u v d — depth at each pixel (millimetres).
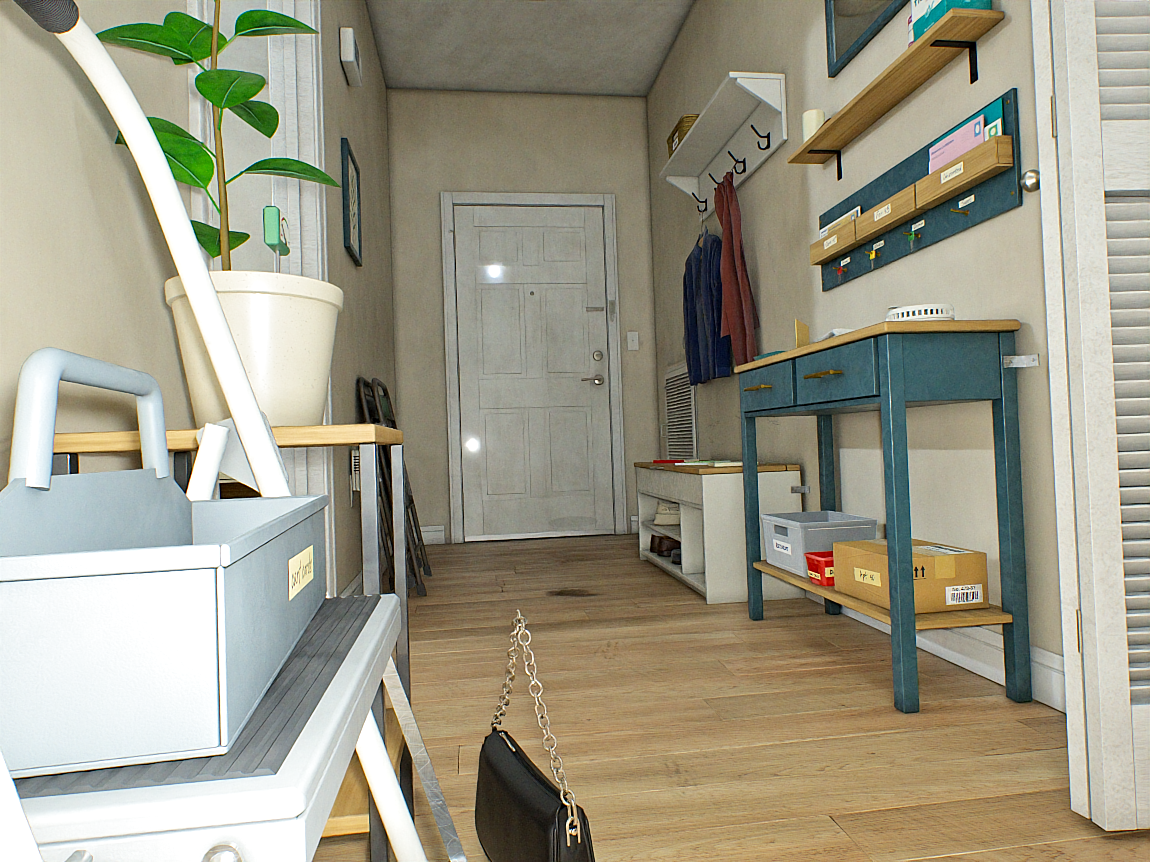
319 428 733
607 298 4424
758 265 2865
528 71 4145
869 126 2050
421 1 3461
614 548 3841
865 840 1004
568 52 3958
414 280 4277
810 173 2413
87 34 508
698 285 3443
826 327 2339
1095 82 1003
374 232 3495
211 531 530
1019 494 1497
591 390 4409
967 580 1543
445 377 4288
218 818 238
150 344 988
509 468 4328
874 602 1614
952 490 1751
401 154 4286
